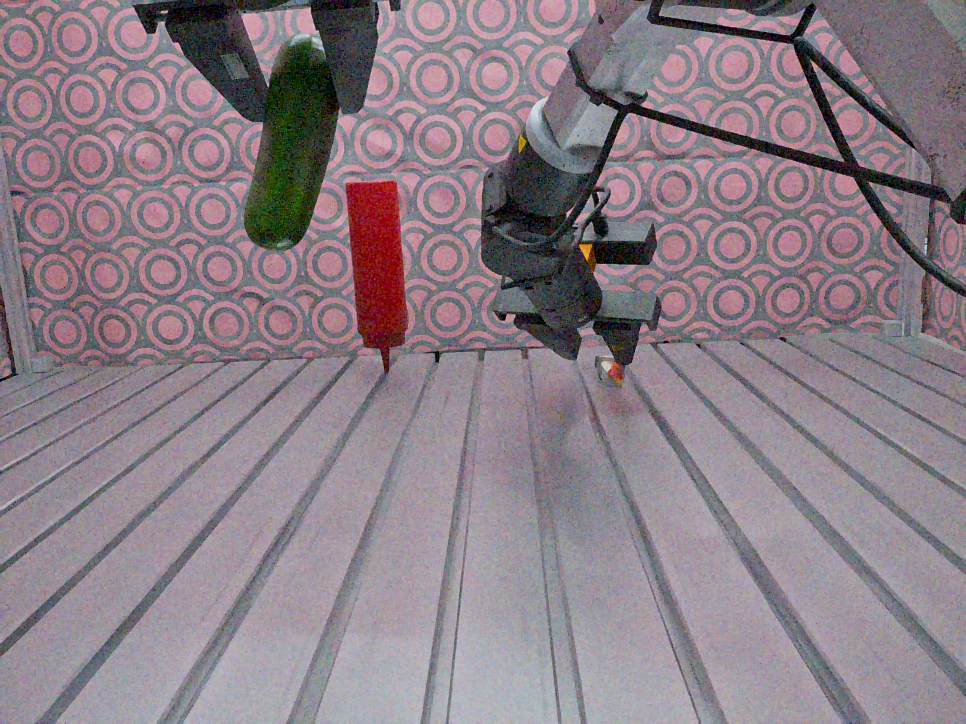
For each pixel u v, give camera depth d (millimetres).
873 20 275
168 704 316
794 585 385
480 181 937
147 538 474
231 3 422
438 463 581
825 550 418
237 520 495
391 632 362
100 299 961
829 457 575
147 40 900
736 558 415
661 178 931
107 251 946
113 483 584
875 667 317
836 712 292
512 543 446
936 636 336
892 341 908
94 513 515
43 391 863
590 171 505
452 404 735
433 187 934
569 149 491
